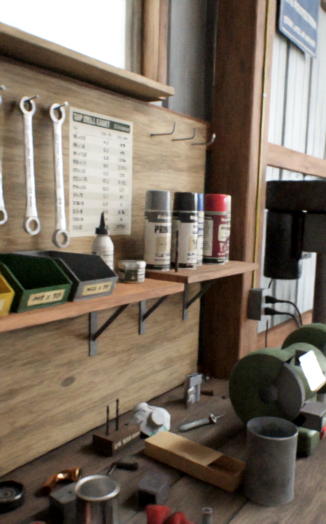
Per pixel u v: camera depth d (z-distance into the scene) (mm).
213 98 1709
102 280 927
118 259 1260
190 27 1518
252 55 1510
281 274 1872
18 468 1077
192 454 1076
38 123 1007
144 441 1200
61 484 1006
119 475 1046
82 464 1085
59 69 1036
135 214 1299
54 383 1119
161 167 1374
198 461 1047
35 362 1066
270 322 2340
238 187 1578
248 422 1007
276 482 952
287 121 2229
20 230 997
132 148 1262
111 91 1199
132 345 1346
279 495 957
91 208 1159
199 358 1776
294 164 2249
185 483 1024
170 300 1480
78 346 1171
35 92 993
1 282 770
